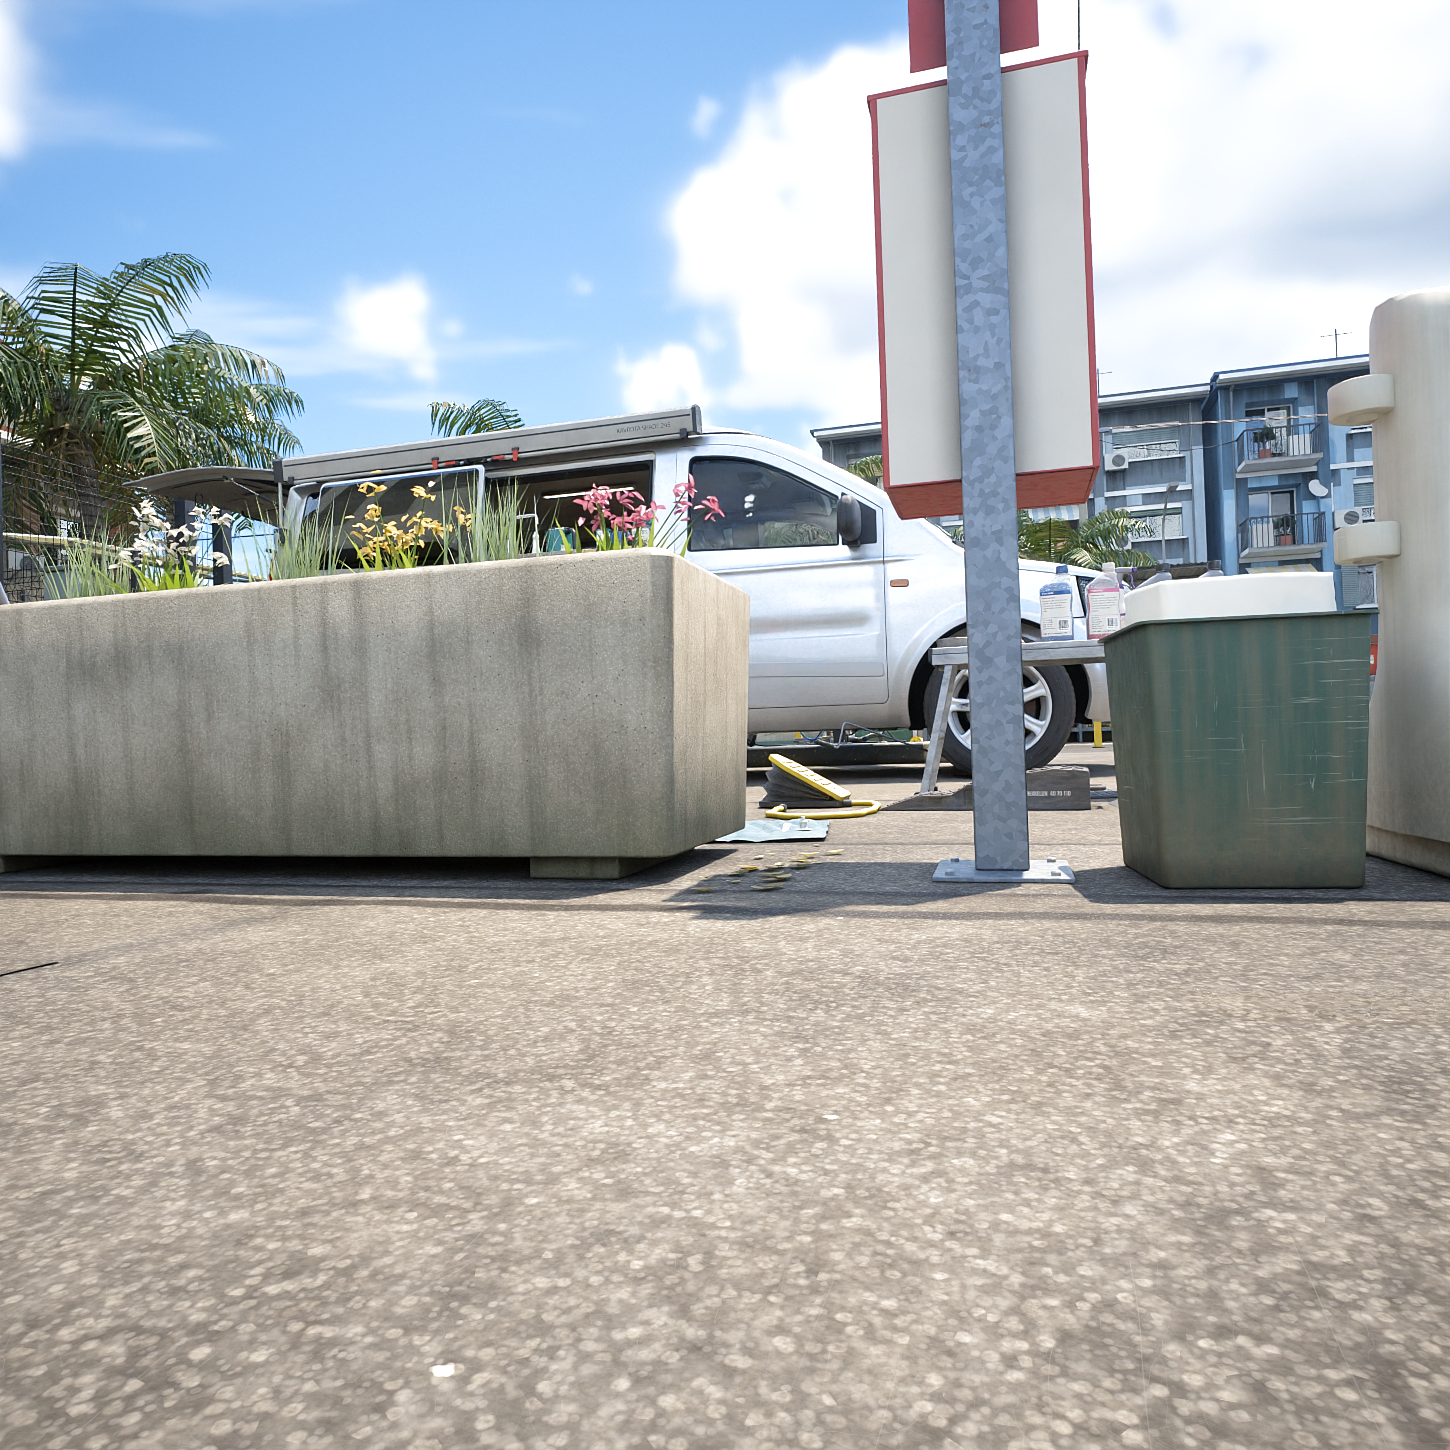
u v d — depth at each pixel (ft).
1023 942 3.338
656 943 3.511
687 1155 1.713
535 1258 1.385
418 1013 2.683
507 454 17.079
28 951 3.725
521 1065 2.221
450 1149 1.770
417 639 5.285
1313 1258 1.323
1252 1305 1.220
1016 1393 1.072
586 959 3.287
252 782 5.612
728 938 3.559
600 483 19.200
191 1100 2.063
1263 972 2.839
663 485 16.318
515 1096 2.026
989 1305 1.238
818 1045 2.298
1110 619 10.076
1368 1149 1.652
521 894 4.760
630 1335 1.199
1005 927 3.600
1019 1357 1.134
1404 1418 1.015
